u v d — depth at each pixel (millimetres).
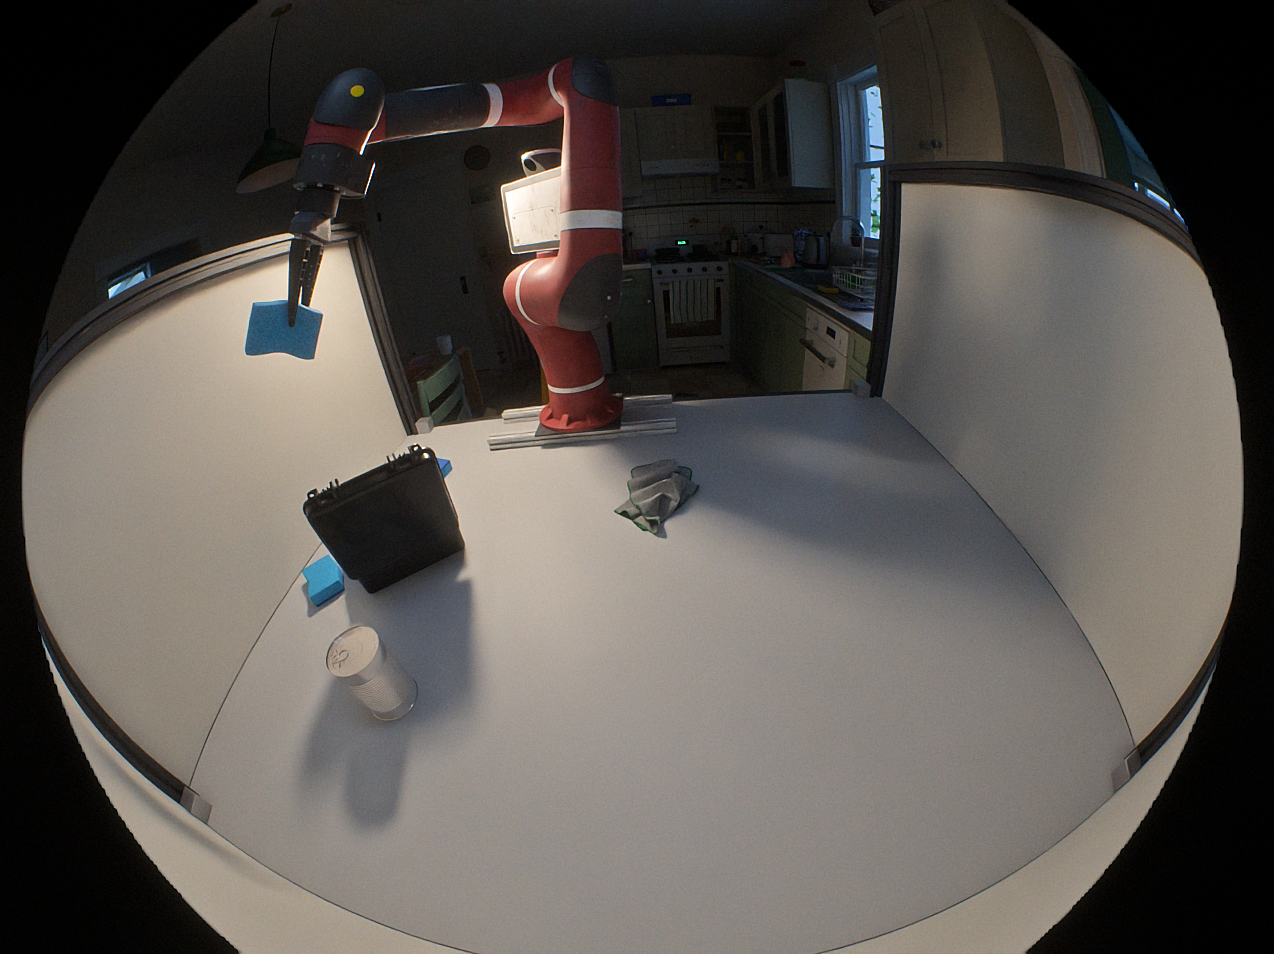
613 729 440
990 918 94
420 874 293
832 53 1598
